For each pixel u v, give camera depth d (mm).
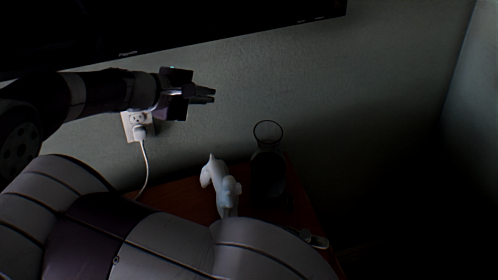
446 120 1234
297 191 979
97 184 287
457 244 1316
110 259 236
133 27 694
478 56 1069
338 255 1501
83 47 688
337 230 1433
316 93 1057
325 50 989
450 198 1290
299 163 1186
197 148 1040
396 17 996
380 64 1066
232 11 732
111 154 970
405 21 1011
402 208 1475
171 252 235
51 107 431
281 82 1004
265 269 217
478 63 1073
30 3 626
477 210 1195
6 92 411
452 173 1255
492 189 1123
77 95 485
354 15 957
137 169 1019
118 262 234
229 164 1105
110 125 925
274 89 1009
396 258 1563
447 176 1280
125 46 709
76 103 482
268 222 246
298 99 1050
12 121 366
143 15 687
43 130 424
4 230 251
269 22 768
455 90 1173
